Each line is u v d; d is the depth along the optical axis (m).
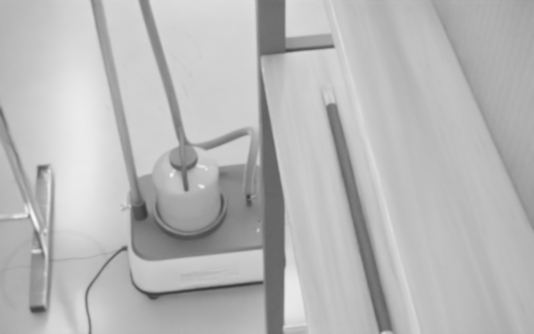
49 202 2.365
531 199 0.419
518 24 0.407
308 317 0.888
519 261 0.414
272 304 1.624
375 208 0.977
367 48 0.512
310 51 1.145
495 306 0.399
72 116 2.625
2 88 2.706
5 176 2.477
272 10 1.089
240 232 2.103
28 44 2.836
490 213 0.433
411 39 0.516
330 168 1.015
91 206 2.404
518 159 0.428
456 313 0.397
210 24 2.887
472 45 0.472
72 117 2.623
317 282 0.915
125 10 2.939
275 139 1.047
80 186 2.450
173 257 2.064
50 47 2.825
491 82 0.451
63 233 2.346
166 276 2.094
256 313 2.179
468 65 0.483
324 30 2.861
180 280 2.114
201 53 2.797
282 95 1.093
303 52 1.144
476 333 0.390
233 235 2.098
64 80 2.726
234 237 2.094
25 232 2.350
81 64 2.772
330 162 1.021
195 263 2.077
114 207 2.400
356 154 1.029
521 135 0.421
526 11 0.396
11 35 2.865
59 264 2.282
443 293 0.403
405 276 0.410
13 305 2.204
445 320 0.394
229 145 2.542
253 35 2.850
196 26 2.882
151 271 2.076
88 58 2.789
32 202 2.190
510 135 0.435
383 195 0.441
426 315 0.396
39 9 2.949
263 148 1.286
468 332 0.390
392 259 0.432
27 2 2.973
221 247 2.076
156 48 1.841
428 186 0.444
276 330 1.700
